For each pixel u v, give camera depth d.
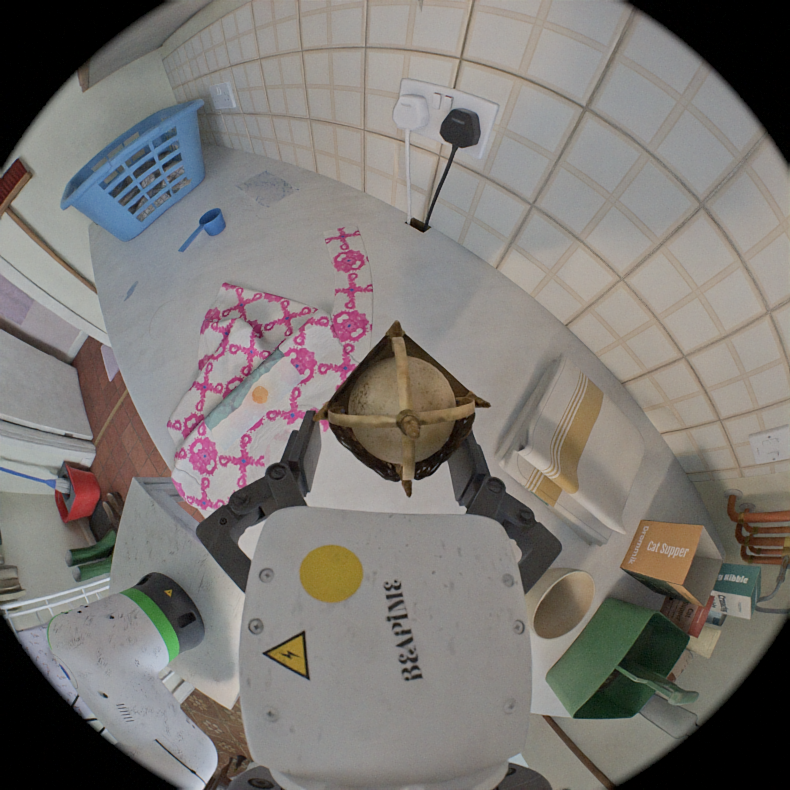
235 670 0.219
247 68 0.212
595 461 0.281
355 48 0.154
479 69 0.135
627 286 0.244
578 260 0.277
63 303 0.479
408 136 0.257
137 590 0.189
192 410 0.290
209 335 0.317
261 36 0.131
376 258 0.384
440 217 0.384
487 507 0.106
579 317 0.346
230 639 0.241
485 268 0.397
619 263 0.231
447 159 0.280
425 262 0.389
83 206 0.191
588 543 0.276
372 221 0.410
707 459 0.259
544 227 0.277
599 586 0.264
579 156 0.166
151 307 0.336
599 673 0.143
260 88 0.266
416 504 0.292
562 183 0.209
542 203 0.250
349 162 0.382
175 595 0.233
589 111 0.113
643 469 0.323
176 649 0.166
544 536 0.100
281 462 0.112
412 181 0.350
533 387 0.344
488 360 0.349
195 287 0.351
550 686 0.186
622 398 0.355
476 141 0.219
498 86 0.146
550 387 0.303
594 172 0.169
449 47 0.120
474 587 0.068
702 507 0.306
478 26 0.080
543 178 0.220
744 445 0.170
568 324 0.374
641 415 0.350
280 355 0.312
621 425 0.294
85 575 0.503
